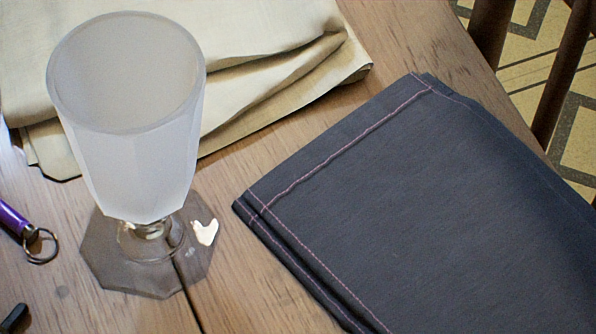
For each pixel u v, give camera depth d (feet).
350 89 2.639
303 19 2.602
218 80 2.592
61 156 2.516
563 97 2.631
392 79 2.655
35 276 2.379
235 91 2.565
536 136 2.720
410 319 2.293
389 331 2.281
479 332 2.277
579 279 2.340
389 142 2.510
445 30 2.733
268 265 2.401
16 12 2.697
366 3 2.773
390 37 2.719
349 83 2.647
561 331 2.279
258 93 2.553
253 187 2.455
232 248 2.421
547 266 2.355
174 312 2.342
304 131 2.577
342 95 2.630
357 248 2.373
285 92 2.599
